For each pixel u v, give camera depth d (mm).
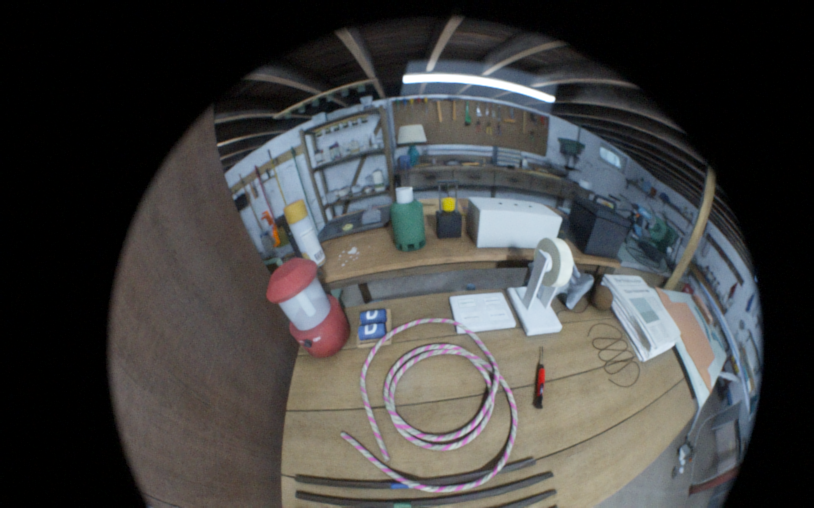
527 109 1048
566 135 1255
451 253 507
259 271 338
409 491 283
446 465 307
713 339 353
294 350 487
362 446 327
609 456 271
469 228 557
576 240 540
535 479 270
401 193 403
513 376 392
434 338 454
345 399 379
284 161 1269
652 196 1387
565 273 322
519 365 405
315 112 875
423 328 470
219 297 221
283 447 316
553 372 390
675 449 673
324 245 611
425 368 413
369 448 325
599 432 305
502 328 462
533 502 247
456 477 287
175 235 79
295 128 959
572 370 389
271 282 278
